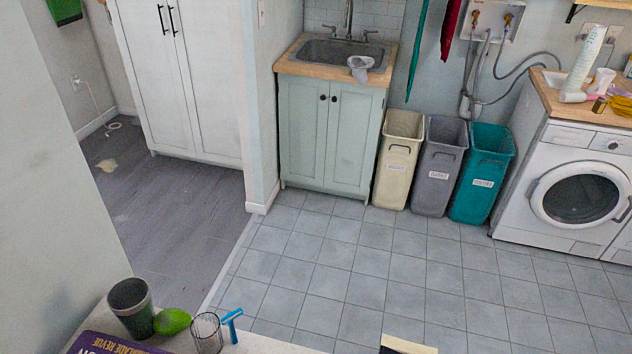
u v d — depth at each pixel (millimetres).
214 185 2606
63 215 843
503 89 2400
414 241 2274
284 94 2128
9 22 651
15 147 704
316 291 1967
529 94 2117
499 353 1743
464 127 2274
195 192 2540
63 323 901
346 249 2201
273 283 1995
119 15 2180
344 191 2542
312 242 2233
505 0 2076
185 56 2229
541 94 1910
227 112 2409
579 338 1818
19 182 725
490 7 2141
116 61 3005
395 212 2469
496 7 2133
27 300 791
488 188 2205
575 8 2042
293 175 2475
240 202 2481
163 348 893
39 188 771
